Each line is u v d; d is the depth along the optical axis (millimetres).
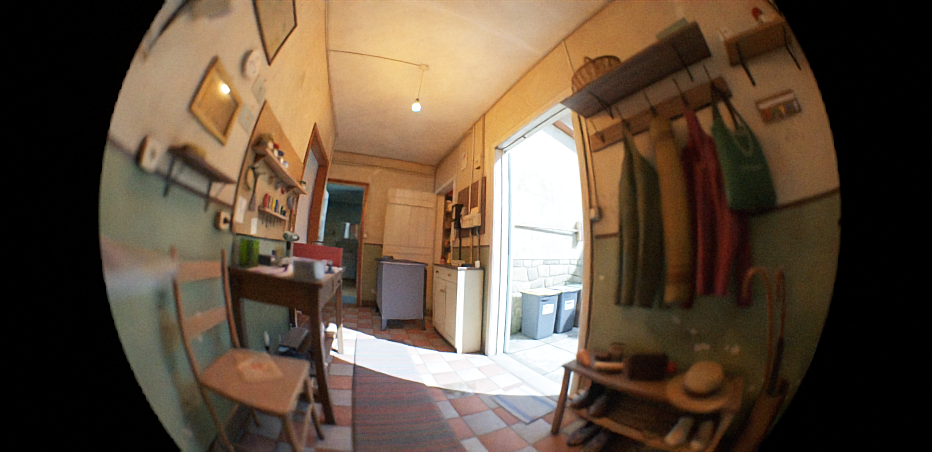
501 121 2233
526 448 690
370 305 3443
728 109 423
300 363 621
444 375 1511
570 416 903
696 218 617
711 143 512
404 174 4047
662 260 766
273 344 1051
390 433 754
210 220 504
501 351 1987
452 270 2237
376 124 2829
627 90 907
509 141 2131
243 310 658
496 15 1261
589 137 1225
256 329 849
